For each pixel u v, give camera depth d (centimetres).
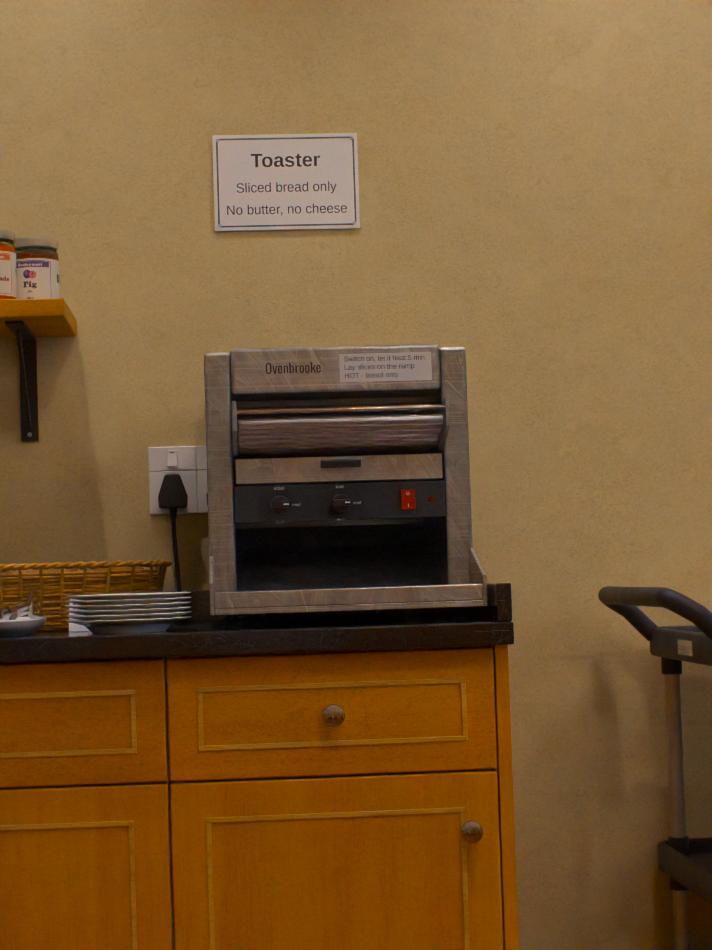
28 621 246.7
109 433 308.1
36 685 243.9
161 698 244.8
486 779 247.0
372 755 246.2
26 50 310.6
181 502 304.8
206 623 290.4
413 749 246.6
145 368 309.1
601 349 314.2
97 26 311.6
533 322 313.7
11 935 242.0
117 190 310.3
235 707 245.4
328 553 287.2
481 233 313.9
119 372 308.8
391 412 288.4
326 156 312.5
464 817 246.4
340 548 289.5
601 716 310.9
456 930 245.7
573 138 315.8
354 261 312.3
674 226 316.2
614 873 309.7
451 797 246.6
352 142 312.9
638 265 315.4
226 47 312.8
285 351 265.0
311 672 246.3
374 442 266.3
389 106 314.1
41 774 243.3
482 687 247.7
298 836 245.0
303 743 245.5
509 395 312.8
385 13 314.9
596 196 315.6
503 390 312.8
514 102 315.5
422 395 275.0
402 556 285.4
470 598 251.8
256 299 310.9
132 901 243.0
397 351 266.1
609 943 309.0
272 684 245.9
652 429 314.1
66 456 307.5
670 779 302.0
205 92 312.2
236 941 243.8
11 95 310.0
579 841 309.6
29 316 284.5
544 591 311.4
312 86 313.4
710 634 256.3
